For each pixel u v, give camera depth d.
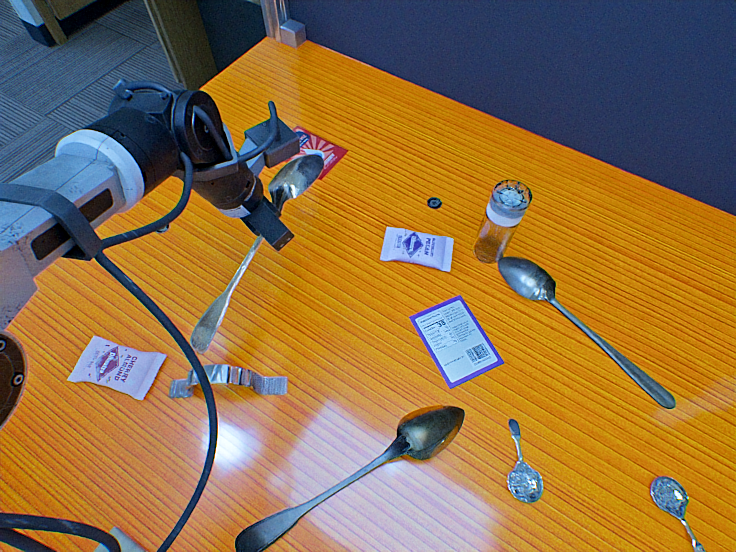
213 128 0.370
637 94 0.693
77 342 0.616
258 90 0.886
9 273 0.227
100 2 2.294
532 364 0.613
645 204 0.760
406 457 0.550
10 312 0.233
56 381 0.588
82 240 0.267
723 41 0.588
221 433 0.560
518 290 0.660
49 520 0.237
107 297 0.651
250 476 0.536
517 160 0.805
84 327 0.627
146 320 0.634
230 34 1.796
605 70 0.692
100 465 0.539
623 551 0.505
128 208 0.319
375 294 0.663
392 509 0.521
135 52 2.184
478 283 0.676
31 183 0.266
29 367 0.597
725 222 0.744
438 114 0.862
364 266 0.687
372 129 0.837
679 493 0.534
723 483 0.543
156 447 0.550
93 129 0.298
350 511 0.519
